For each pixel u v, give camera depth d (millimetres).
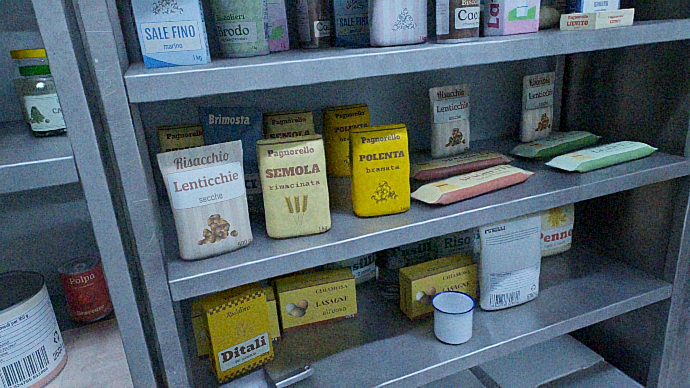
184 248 737
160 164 699
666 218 1192
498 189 952
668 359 1236
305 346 1027
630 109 1226
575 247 1369
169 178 704
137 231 654
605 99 1287
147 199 647
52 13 552
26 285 778
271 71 664
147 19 703
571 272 1241
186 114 1067
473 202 904
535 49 821
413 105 1274
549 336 1044
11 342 717
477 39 812
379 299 1181
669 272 1163
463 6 780
